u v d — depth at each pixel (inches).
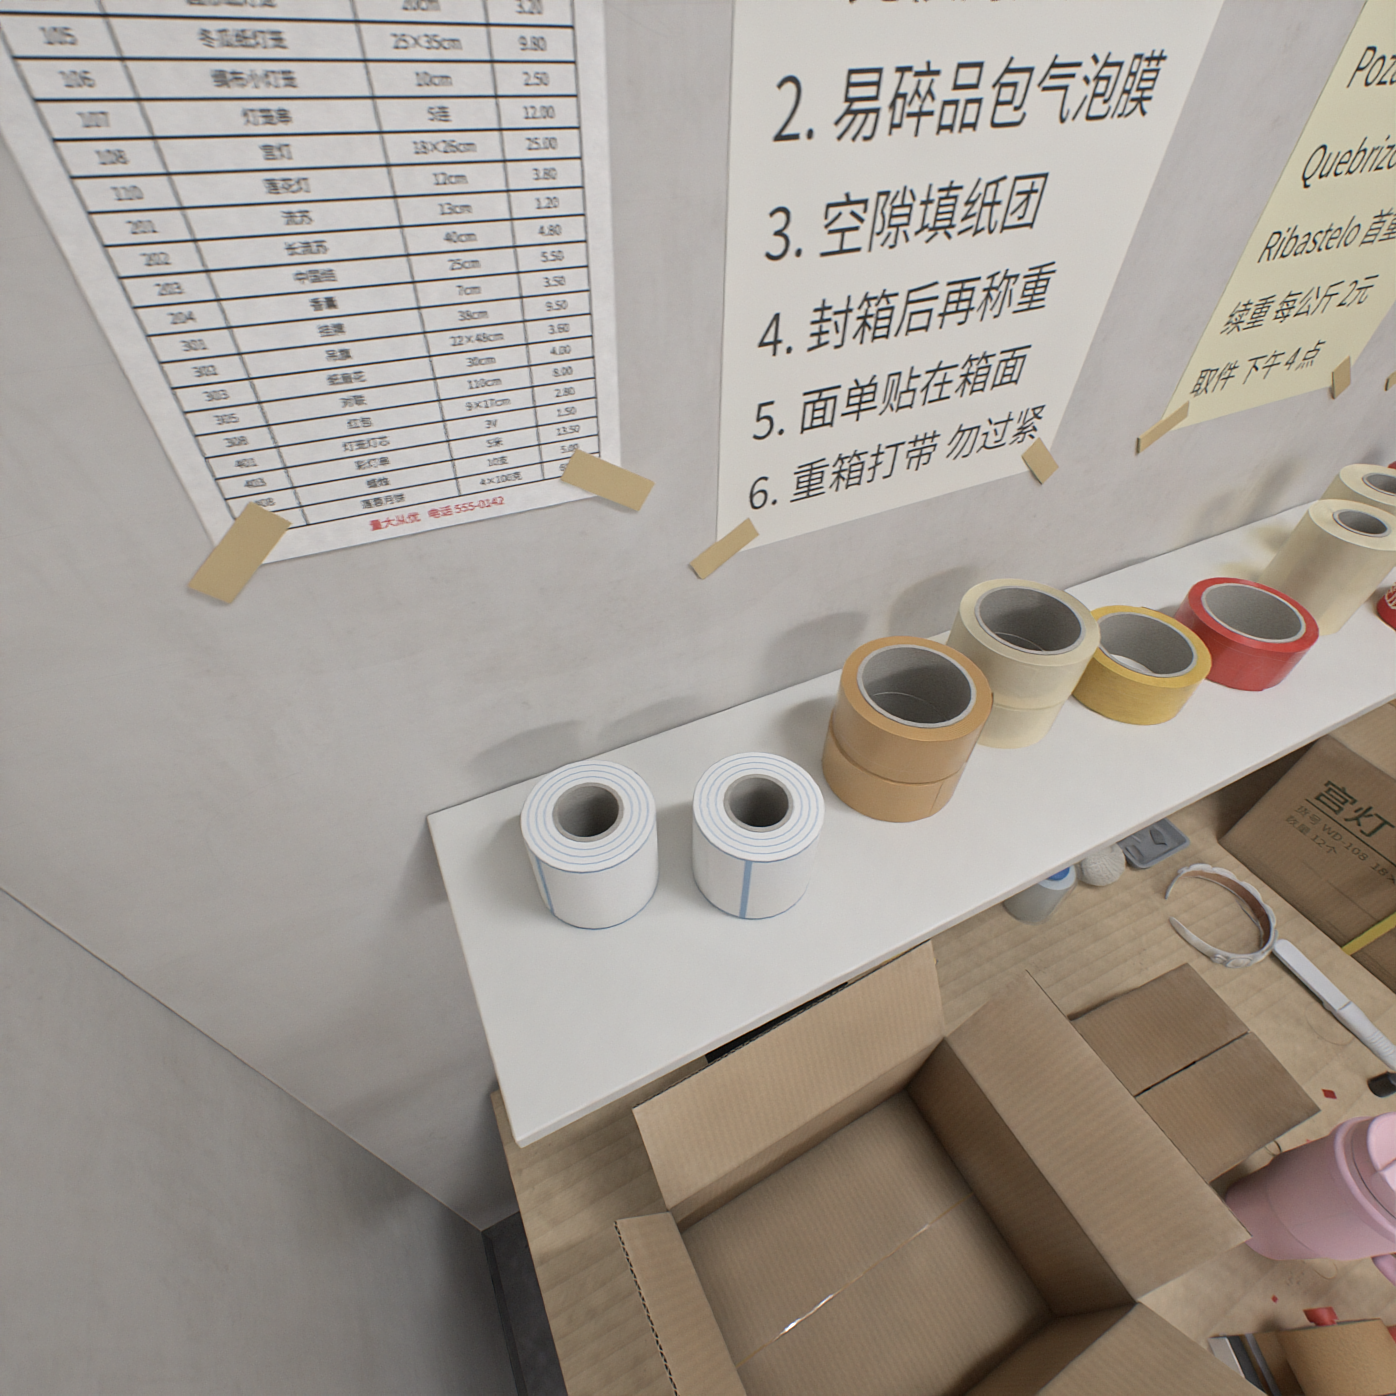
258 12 9.52
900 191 15.01
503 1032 17.10
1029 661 20.64
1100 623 24.81
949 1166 34.07
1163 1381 22.19
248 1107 25.08
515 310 13.29
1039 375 20.40
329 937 23.23
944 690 21.28
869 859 20.42
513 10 10.59
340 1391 24.61
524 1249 57.06
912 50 13.32
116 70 9.32
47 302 10.52
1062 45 14.48
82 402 11.46
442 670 18.12
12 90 9.05
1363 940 40.35
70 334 10.86
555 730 21.44
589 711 21.54
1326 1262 31.88
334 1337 25.53
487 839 20.74
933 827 21.18
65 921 18.13
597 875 16.89
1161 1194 24.79
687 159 12.95
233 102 9.96
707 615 21.04
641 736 23.44
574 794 18.32
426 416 13.84
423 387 13.47
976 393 19.79
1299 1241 29.17
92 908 18.23
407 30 10.25
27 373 10.94
